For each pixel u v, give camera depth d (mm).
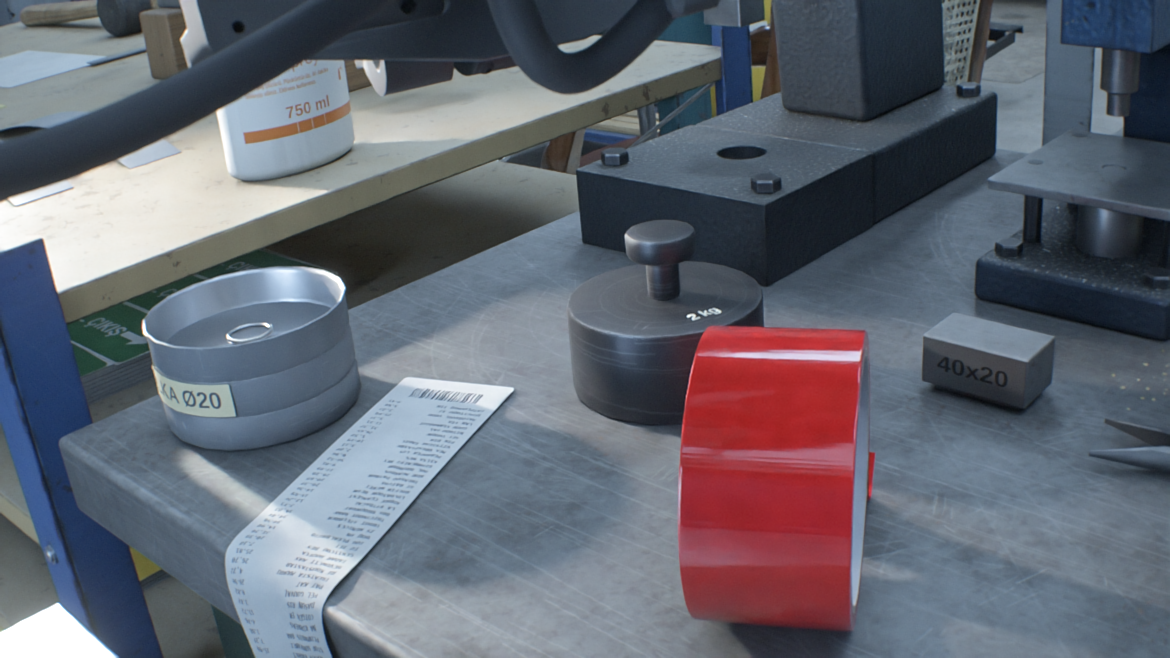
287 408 525
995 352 493
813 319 600
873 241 688
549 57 210
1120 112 562
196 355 509
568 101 834
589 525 454
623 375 512
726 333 374
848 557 337
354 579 434
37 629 524
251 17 259
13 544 871
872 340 573
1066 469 456
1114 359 533
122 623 650
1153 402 495
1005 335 506
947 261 652
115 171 787
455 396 555
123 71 1126
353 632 409
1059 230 620
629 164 705
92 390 772
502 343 606
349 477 497
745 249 642
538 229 753
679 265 567
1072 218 635
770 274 640
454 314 645
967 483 455
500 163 1178
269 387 518
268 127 711
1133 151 599
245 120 706
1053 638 369
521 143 794
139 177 766
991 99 789
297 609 428
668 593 412
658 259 515
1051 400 505
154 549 514
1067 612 380
